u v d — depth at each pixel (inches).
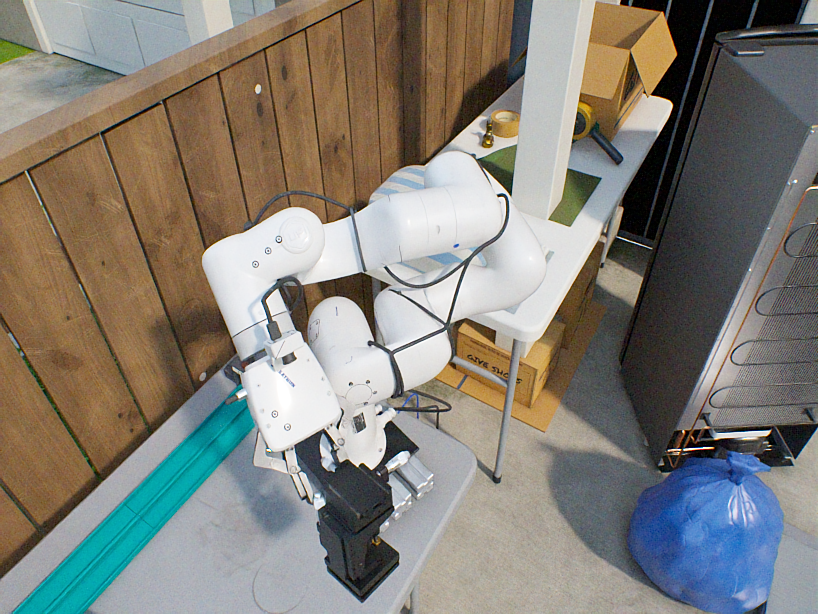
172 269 50.90
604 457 77.83
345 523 25.81
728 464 55.73
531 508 72.87
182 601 36.73
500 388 84.93
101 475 51.35
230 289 26.60
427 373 33.19
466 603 64.87
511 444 79.64
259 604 36.55
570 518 71.79
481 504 73.42
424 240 29.71
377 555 27.41
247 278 26.71
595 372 88.38
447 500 41.46
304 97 58.52
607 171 72.62
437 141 87.40
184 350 55.45
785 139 47.97
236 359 47.75
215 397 48.46
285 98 56.20
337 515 26.23
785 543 66.94
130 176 44.22
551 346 80.93
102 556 38.49
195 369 57.65
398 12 67.73
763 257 53.29
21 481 44.42
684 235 65.74
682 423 68.91
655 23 77.11
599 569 67.21
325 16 56.55
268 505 41.42
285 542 39.44
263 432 26.63
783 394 66.17
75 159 39.99
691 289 64.56
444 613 64.16
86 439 48.62
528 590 65.73
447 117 87.66
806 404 64.72
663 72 76.83
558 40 53.72
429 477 40.96
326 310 34.51
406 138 79.06
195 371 57.74
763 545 56.93
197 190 50.45
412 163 82.87
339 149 66.62
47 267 40.76
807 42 57.33
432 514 40.72
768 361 62.46
